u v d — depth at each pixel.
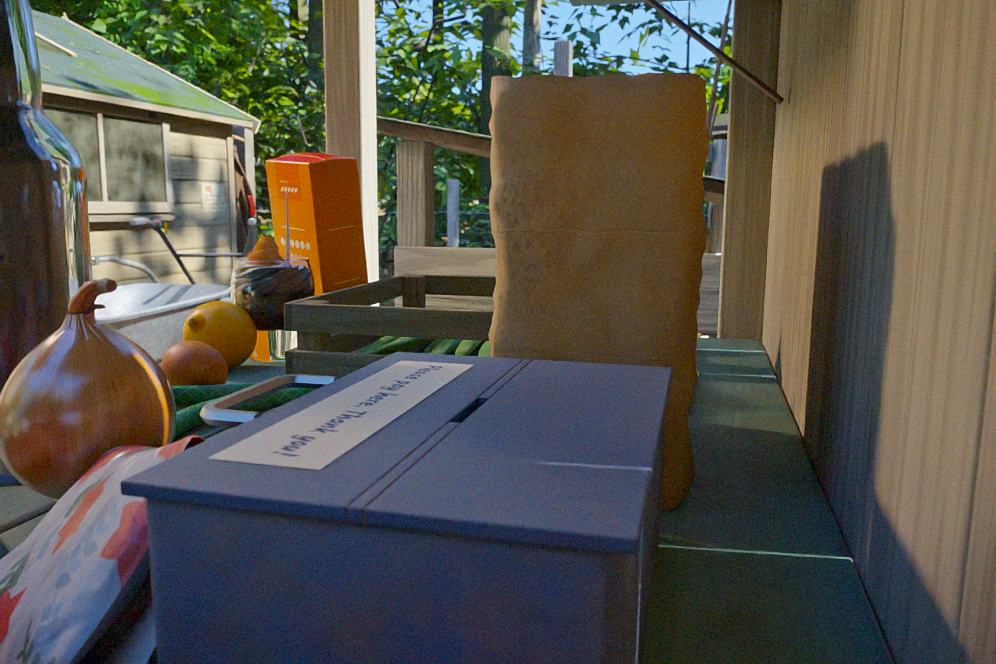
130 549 0.235
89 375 0.355
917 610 0.249
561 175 0.381
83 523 0.262
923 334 0.258
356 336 0.785
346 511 0.190
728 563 0.339
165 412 0.380
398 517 0.186
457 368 0.350
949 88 0.242
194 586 0.206
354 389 0.308
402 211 1.180
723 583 0.320
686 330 0.381
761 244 0.902
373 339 0.830
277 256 0.756
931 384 0.247
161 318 2.815
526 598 0.183
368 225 1.037
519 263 0.389
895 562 0.279
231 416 0.269
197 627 0.208
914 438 0.263
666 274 0.378
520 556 0.182
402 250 1.175
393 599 0.192
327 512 0.191
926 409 0.251
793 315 0.622
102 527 0.247
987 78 0.209
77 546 0.250
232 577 0.203
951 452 0.224
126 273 3.731
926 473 0.247
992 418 0.194
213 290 3.339
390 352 0.678
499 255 0.393
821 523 0.382
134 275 3.785
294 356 0.652
